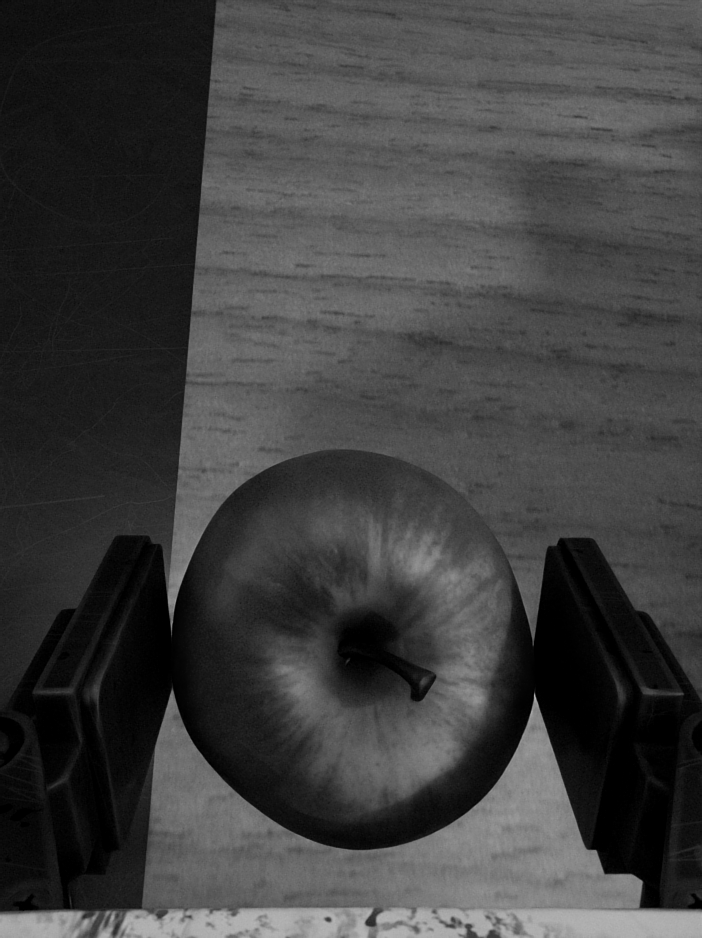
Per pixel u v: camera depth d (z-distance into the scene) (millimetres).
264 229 440
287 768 114
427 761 111
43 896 71
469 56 528
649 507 381
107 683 99
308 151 472
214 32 514
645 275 451
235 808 303
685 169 496
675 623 355
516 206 467
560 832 310
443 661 114
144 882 289
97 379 386
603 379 414
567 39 547
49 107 469
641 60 544
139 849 294
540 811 313
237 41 512
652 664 98
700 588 364
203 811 301
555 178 481
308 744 113
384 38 528
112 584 113
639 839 95
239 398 388
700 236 470
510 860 303
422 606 116
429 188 467
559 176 483
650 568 366
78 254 420
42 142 456
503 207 466
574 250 455
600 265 452
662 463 394
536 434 394
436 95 506
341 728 113
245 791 121
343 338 411
